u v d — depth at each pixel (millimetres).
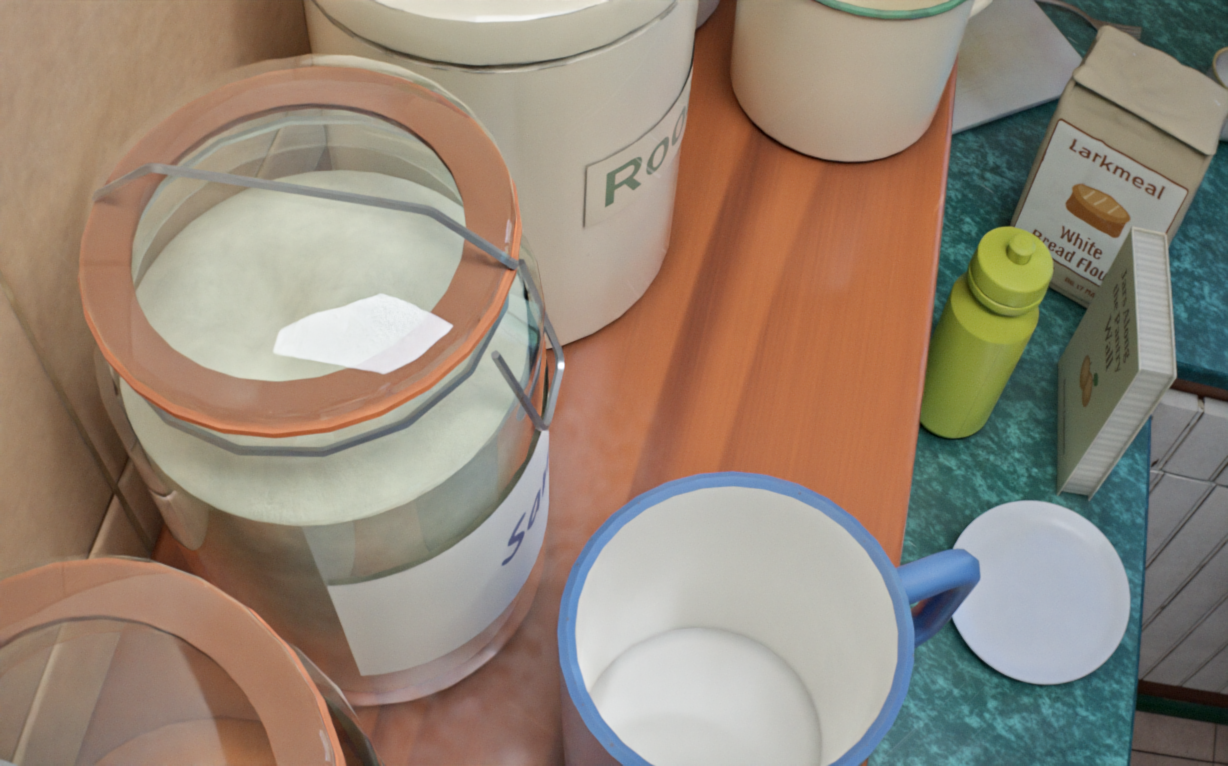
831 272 480
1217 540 1510
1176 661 1807
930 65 466
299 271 315
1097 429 1074
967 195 1337
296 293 313
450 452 301
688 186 497
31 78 287
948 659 1082
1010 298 1008
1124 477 1176
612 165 389
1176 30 1491
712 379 455
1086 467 1124
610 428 444
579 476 434
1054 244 1230
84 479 361
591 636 356
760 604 381
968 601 1102
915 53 456
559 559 419
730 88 524
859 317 470
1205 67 1462
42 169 303
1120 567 1113
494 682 398
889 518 431
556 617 409
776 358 460
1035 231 1234
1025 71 1412
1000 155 1367
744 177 501
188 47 369
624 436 443
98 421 364
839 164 506
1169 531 1517
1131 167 1107
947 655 1084
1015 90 1397
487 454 310
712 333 464
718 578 373
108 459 376
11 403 311
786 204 495
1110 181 1131
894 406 452
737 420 447
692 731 386
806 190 499
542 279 421
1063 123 1121
